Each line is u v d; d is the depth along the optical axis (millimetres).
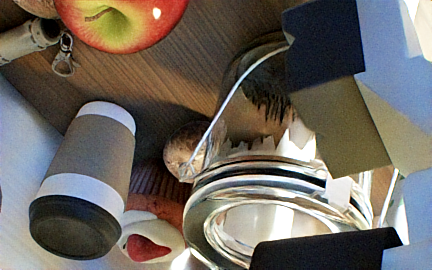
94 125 680
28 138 740
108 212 647
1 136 715
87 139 671
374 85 107
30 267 724
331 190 518
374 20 113
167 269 880
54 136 767
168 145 685
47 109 724
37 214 648
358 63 110
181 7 522
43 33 624
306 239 89
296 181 522
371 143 119
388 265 84
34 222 652
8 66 689
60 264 754
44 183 664
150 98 686
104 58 659
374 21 113
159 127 713
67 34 639
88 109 694
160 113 698
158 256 734
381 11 113
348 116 115
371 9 114
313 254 87
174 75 659
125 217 722
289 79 114
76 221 641
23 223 723
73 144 671
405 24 114
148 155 747
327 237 88
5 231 706
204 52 632
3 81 724
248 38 612
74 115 723
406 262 83
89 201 641
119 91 687
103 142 672
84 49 655
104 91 690
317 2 119
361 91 111
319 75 112
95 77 679
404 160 115
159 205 715
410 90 104
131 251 727
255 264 89
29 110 745
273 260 88
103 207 647
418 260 82
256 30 605
